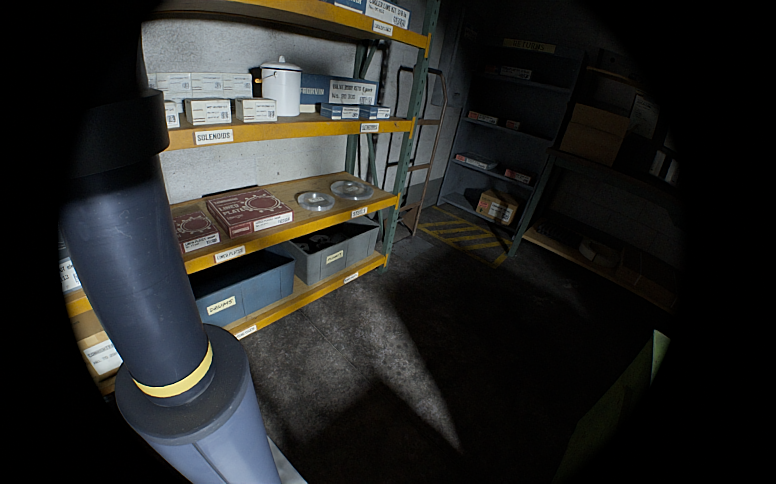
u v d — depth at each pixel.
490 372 1.260
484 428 1.023
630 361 1.366
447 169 2.746
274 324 1.339
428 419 1.038
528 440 0.985
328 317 1.427
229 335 0.113
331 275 1.505
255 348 1.206
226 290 1.040
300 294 1.350
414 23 1.619
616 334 1.559
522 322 1.578
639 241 2.012
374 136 1.836
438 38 1.835
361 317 1.458
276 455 0.500
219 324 1.091
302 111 1.103
